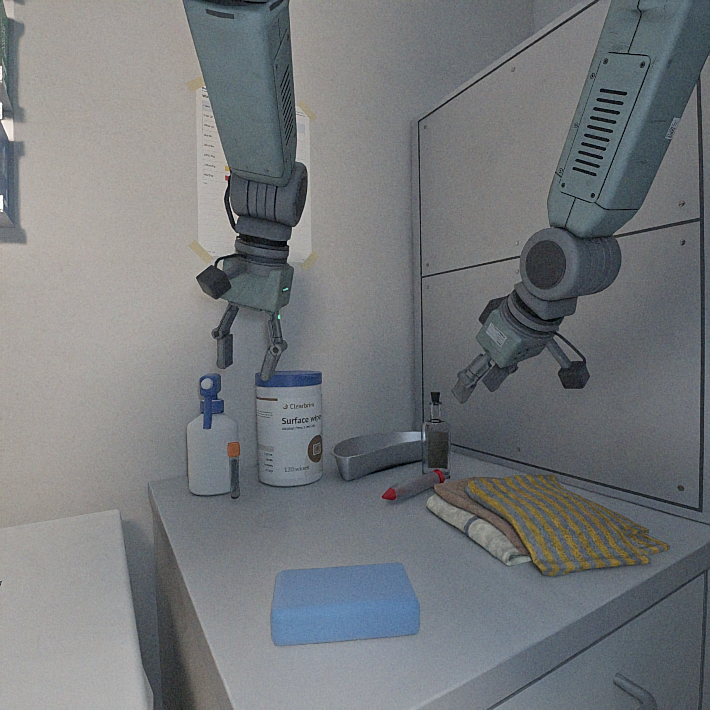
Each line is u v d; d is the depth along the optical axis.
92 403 0.669
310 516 0.555
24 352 0.625
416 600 0.324
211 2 0.276
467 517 0.490
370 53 0.912
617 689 0.382
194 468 0.633
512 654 0.301
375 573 0.360
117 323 0.685
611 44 0.348
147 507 0.710
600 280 0.430
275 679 0.282
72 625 0.353
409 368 0.974
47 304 0.638
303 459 0.673
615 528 0.453
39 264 0.632
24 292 0.624
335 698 0.265
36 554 0.476
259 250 0.493
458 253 0.838
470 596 0.372
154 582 0.716
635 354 0.564
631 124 0.347
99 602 0.386
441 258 0.879
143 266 0.703
